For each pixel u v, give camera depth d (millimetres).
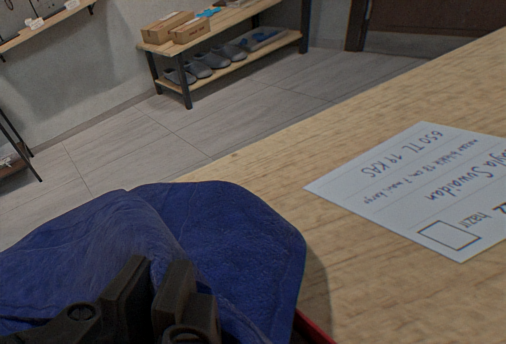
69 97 1918
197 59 1795
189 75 1672
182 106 1765
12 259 252
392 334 132
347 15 1412
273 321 130
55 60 1761
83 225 226
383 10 1274
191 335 69
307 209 191
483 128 182
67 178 1712
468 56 227
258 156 241
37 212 1590
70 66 1800
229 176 239
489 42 228
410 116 210
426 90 220
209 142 1424
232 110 1533
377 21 1316
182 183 223
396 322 134
